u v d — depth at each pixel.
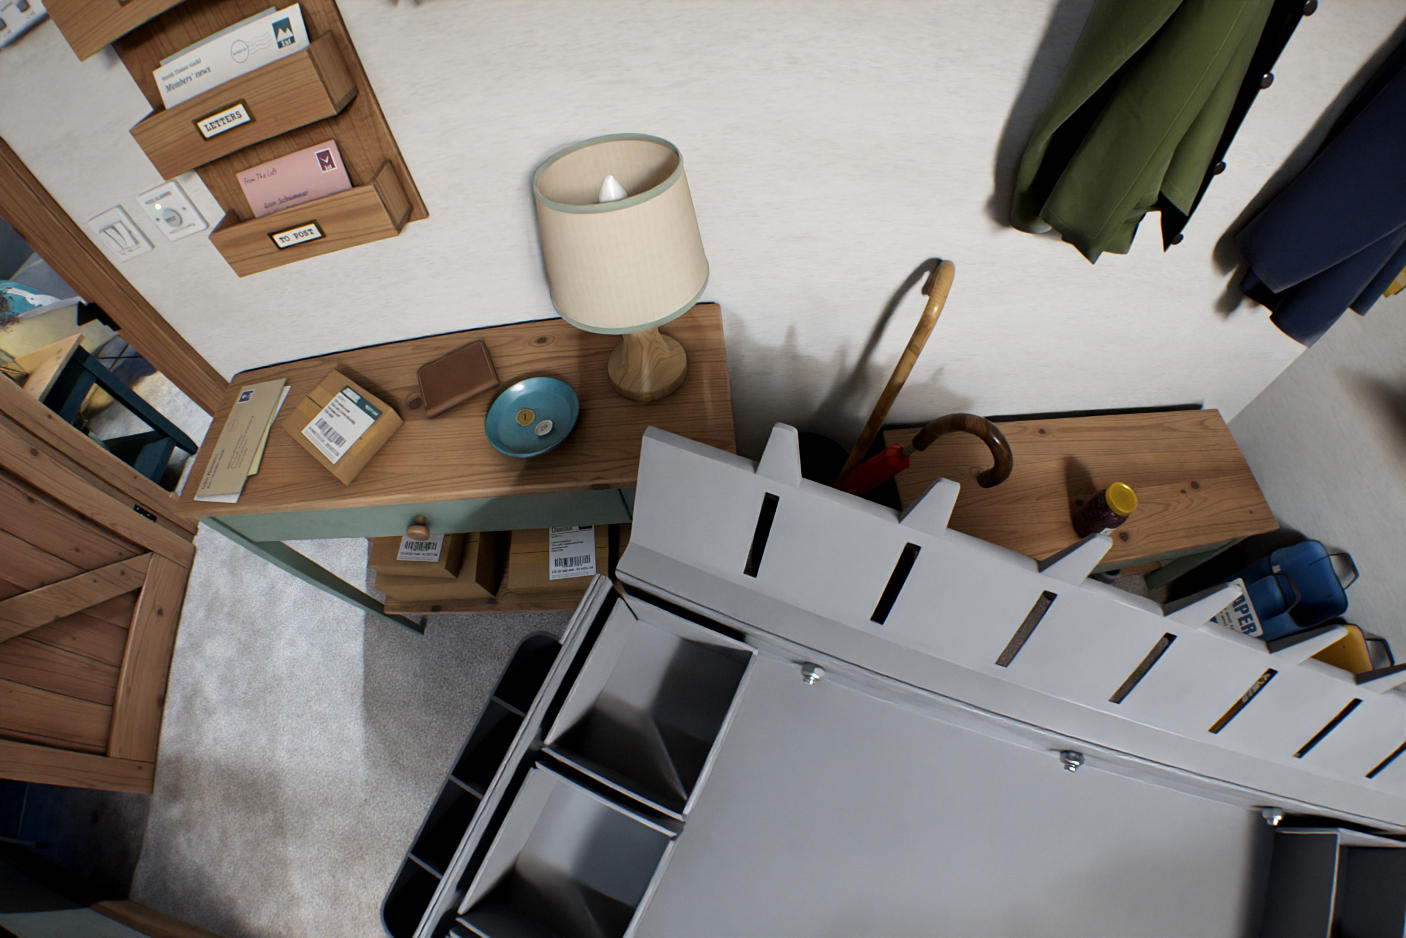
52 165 0.405
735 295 0.795
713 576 0.327
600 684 0.336
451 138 0.536
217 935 0.868
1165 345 0.910
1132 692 0.252
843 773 0.311
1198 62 0.310
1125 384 1.025
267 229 0.518
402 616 1.240
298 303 0.709
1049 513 0.933
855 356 0.928
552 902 0.272
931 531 0.261
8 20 0.237
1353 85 0.397
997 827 0.282
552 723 0.314
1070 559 0.230
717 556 0.321
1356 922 0.181
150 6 0.275
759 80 0.513
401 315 0.764
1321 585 0.869
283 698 1.235
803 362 0.936
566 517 0.732
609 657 0.336
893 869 0.277
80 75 0.335
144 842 0.977
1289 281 0.575
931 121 0.553
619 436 0.661
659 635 0.362
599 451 0.652
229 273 0.633
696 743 0.324
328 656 1.301
